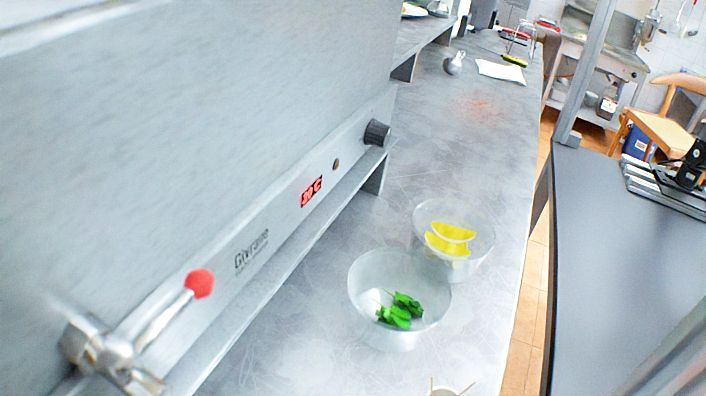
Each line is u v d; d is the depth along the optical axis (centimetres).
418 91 106.0
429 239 54.5
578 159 103.8
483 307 51.1
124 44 16.0
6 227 13.0
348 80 42.4
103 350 16.0
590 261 70.4
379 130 49.3
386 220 62.6
